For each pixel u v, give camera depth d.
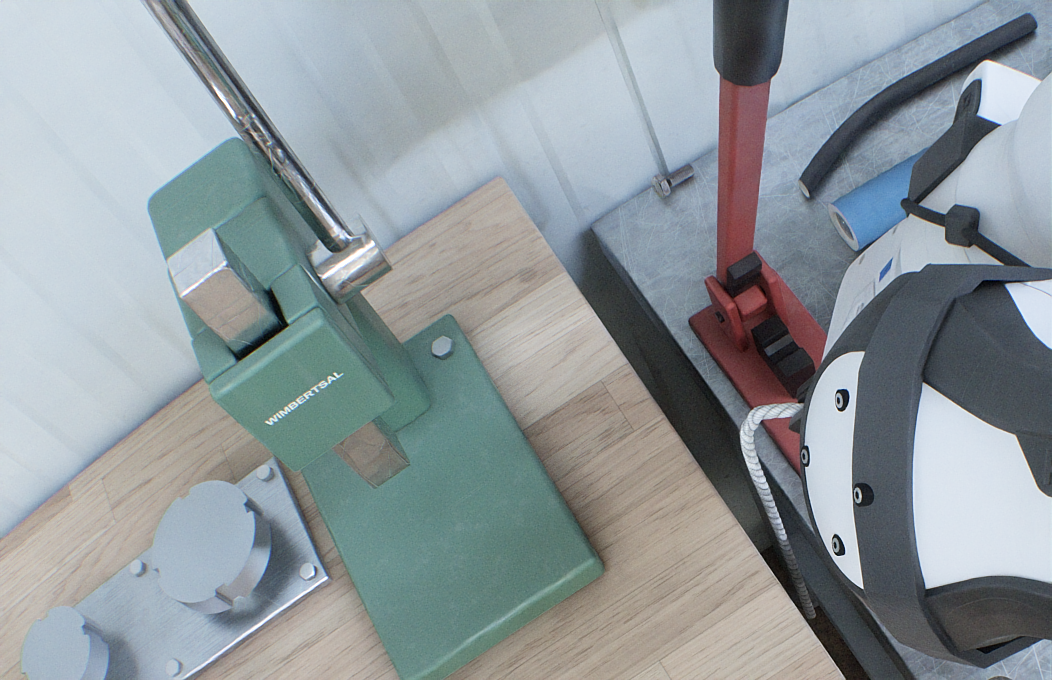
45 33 0.535
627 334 1.085
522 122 0.812
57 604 0.765
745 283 0.787
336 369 0.523
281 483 0.756
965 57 0.910
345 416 0.552
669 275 0.891
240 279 0.463
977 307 0.299
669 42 0.822
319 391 0.528
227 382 0.492
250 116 0.446
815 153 0.911
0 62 0.530
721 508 0.711
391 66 0.706
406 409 0.720
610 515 0.721
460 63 0.738
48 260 0.658
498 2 0.711
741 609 0.689
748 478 1.299
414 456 0.730
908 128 0.907
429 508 0.716
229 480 0.773
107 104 0.599
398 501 0.721
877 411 0.301
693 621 0.691
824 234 0.884
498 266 0.796
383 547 0.712
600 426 0.742
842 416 0.318
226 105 0.435
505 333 0.776
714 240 0.896
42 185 0.611
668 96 0.867
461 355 0.749
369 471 0.615
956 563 0.295
